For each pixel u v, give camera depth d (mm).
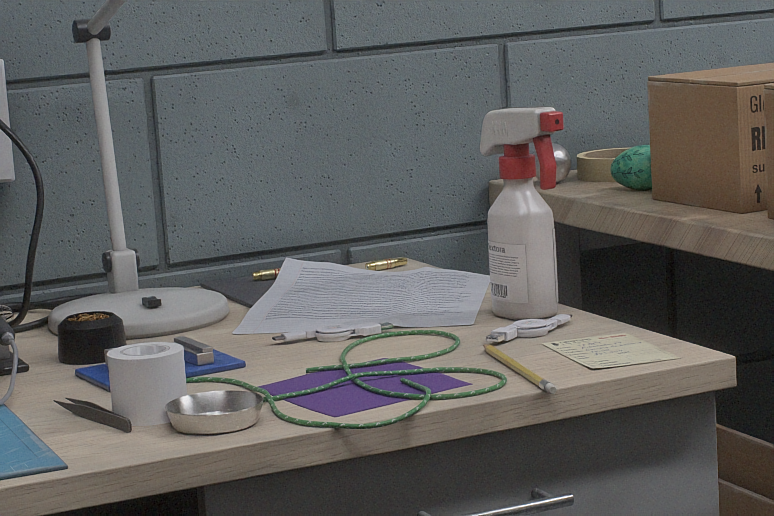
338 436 1360
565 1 2097
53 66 1871
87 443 1360
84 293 1913
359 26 2000
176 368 1406
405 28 2022
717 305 2231
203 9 1927
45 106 1872
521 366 1478
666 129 1824
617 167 1924
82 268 1909
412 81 2033
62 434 1390
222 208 1962
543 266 1670
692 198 1802
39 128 1873
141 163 1920
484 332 1642
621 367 1481
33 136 1871
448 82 2051
